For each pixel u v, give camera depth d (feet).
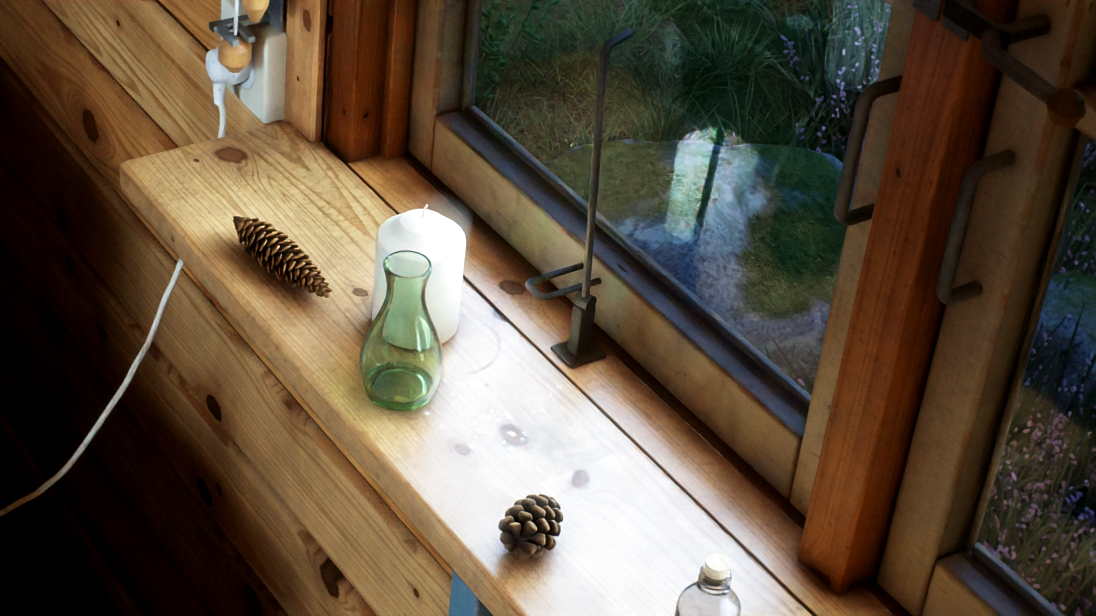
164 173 5.656
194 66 6.503
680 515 4.708
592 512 4.689
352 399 4.938
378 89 5.709
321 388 4.966
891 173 4.026
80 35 7.266
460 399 4.977
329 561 6.670
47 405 8.701
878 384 4.225
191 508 7.558
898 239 4.059
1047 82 3.508
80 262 7.890
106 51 7.097
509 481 4.750
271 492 6.917
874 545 4.502
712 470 4.848
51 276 8.207
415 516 4.703
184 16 6.469
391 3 5.553
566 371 5.105
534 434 4.895
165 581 8.020
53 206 7.971
